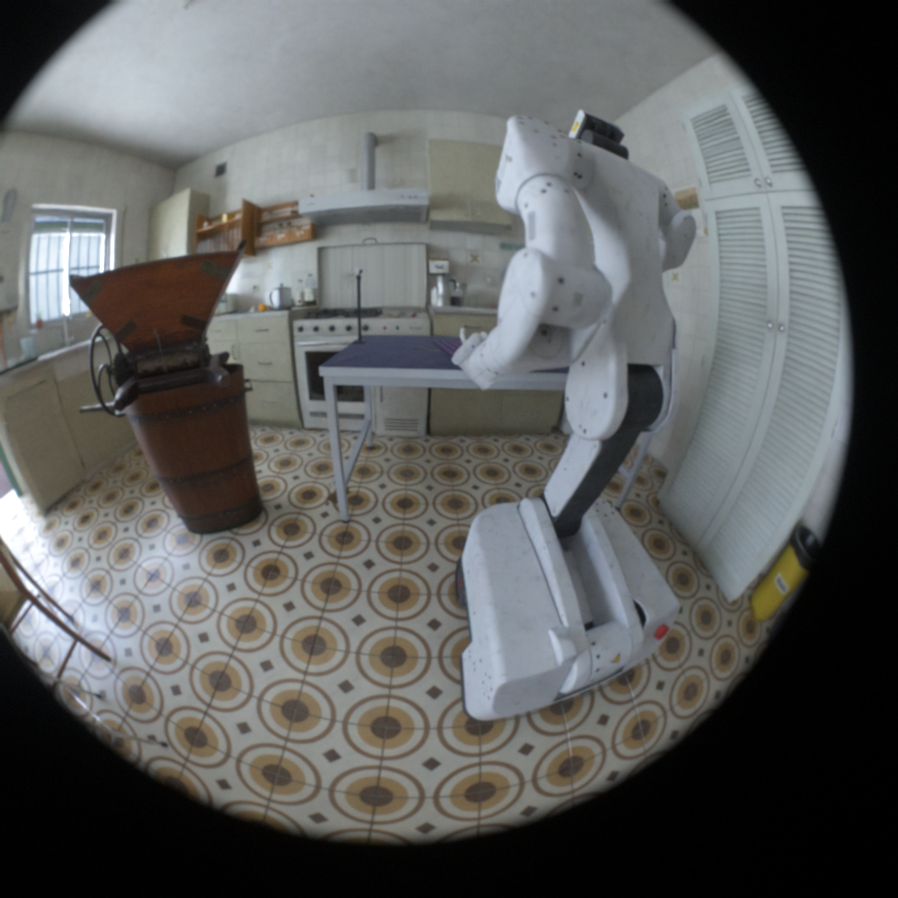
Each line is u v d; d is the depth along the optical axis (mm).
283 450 1663
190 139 1430
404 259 2016
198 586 637
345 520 1085
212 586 660
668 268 389
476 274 2046
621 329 328
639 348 329
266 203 1984
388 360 952
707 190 375
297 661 465
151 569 616
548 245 251
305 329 1700
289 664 448
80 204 841
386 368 854
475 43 738
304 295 2214
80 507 703
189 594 588
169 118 993
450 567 853
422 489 1327
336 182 1903
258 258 2142
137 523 813
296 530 1030
